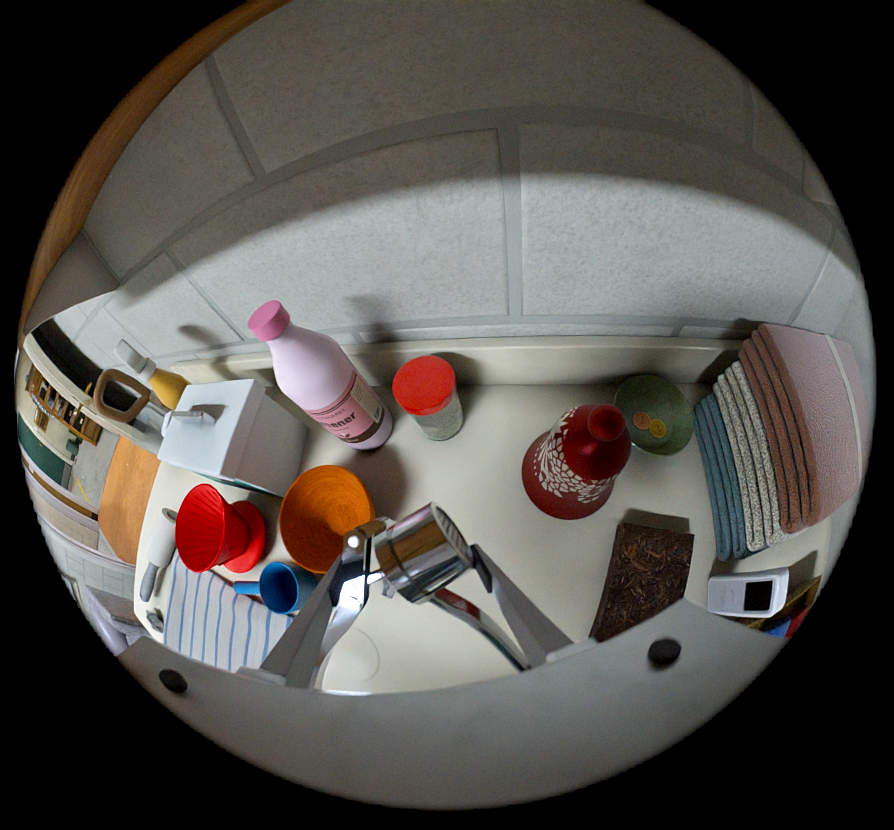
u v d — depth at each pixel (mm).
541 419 336
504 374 349
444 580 96
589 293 249
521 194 182
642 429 292
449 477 319
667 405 298
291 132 143
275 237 226
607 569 227
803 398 116
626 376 320
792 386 126
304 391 230
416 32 86
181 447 257
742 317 221
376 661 211
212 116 113
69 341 470
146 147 109
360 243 233
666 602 175
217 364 414
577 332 298
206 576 274
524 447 321
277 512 327
